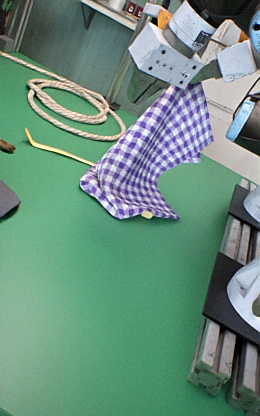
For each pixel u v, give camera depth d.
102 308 0.592
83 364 0.504
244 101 0.914
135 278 0.677
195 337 0.625
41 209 0.721
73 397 0.464
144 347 0.567
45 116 1.016
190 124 0.843
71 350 0.513
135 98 0.735
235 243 0.825
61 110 1.080
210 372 0.535
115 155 0.813
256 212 0.944
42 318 0.534
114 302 0.612
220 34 1.775
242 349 0.600
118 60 2.189
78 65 2.266
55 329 0.529
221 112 1.926
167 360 0.565
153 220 0.851
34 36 2.290
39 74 1.268
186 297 0.693
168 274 0.723
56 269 0.617
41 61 2.324
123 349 0.549
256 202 0.948
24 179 0.773
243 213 0.943
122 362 0.531
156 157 0.905
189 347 0.602
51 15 2.223
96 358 0.519
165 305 0.654
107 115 1.230
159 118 0.815
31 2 1.277
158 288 0.681
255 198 0.954
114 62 2.199
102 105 1.251
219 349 0.572
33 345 0.496
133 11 2.014
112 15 1.889
